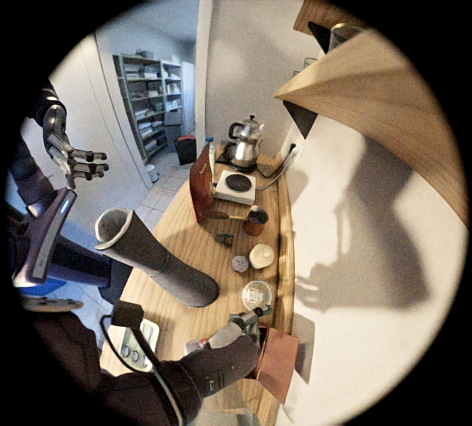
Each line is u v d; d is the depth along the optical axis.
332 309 0.144
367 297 0.096
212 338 0.105
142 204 1.398
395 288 0.065
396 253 0.078
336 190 0.221
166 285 0.218
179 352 0.183
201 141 0.850
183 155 1.881
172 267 0.234
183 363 0.067
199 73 0.447
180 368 0.058
